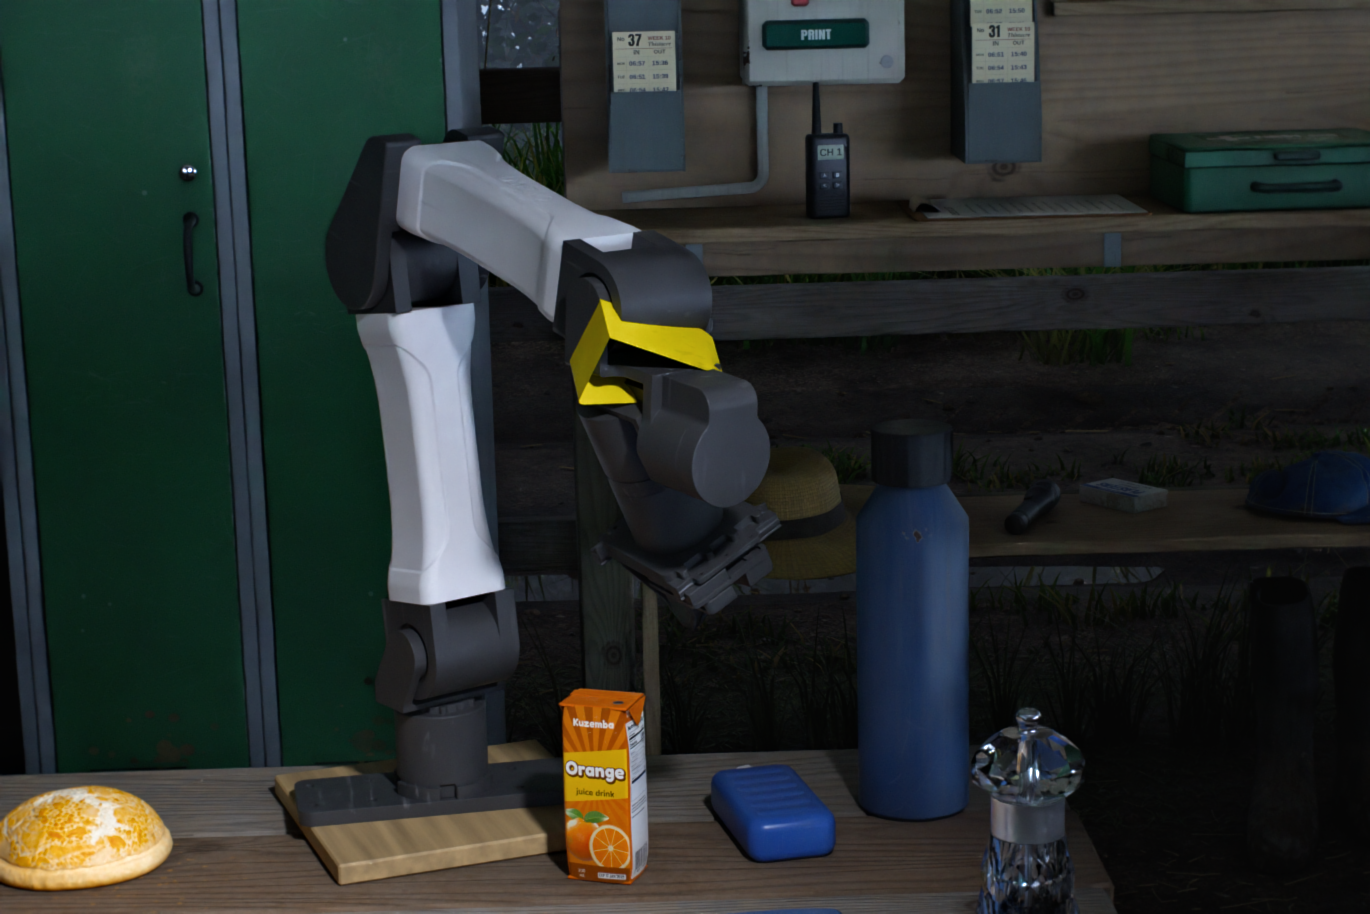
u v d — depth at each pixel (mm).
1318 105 3737
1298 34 3714
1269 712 3780
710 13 3683
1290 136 3626
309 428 3426
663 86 3547
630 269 1507
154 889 1687
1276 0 3683
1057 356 7215
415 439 1715
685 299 1522
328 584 3472
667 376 1497
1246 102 3733
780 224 3522
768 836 1698
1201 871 3679
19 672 3485
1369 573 3891
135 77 3321
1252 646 3805
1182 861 3718
